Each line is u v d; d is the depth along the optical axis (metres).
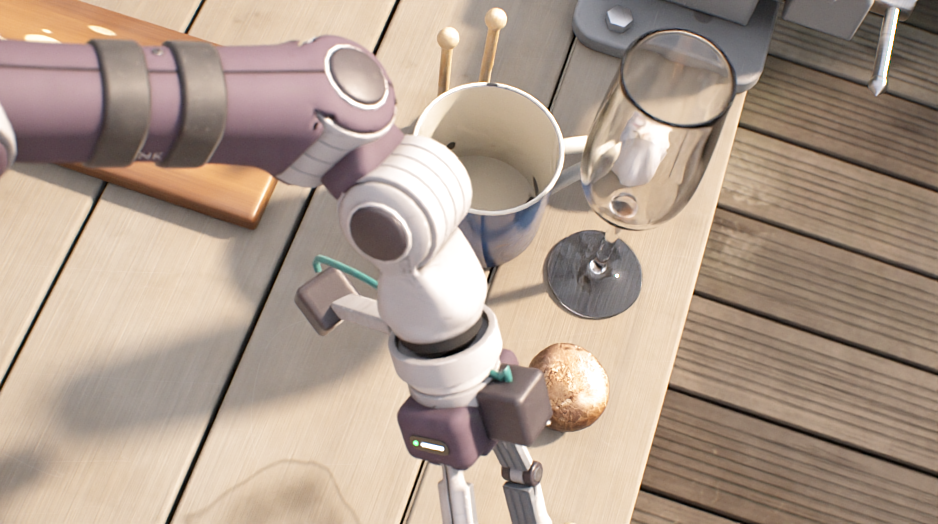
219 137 0.397
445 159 0.440
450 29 0.635
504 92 0.660
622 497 0.648
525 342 0.681
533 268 0.701
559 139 0.645
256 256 0.690
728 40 0.763
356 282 0.689
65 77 0.365
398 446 0.651
